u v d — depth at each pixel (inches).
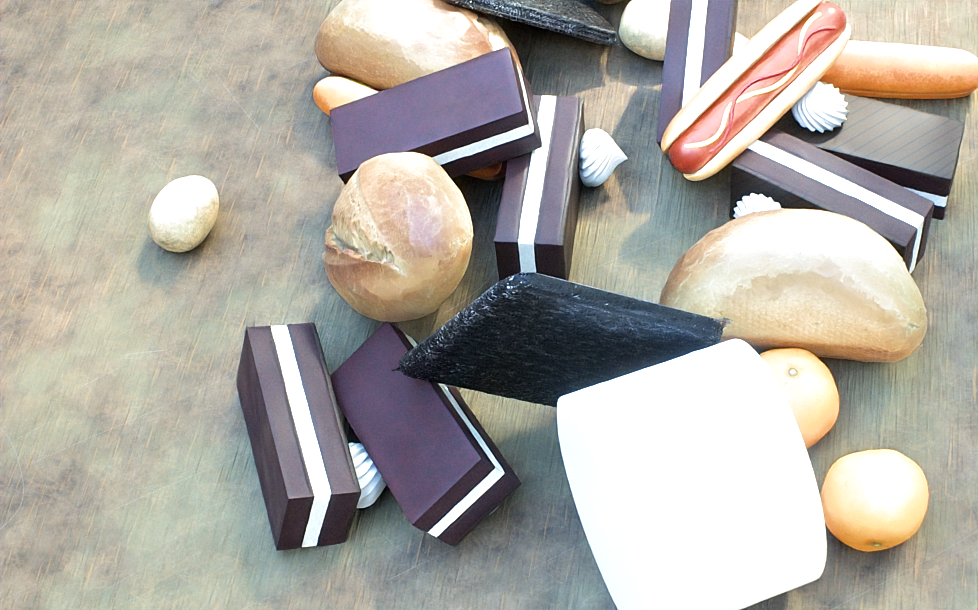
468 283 39.81
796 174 38.48
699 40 39.81
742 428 30.85
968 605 33.66
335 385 36.54
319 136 43.09
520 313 32.20
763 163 38.76
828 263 34.81
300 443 34.86
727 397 31.21
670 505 30.38
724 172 41.28
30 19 46.97
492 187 41.56
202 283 40.46
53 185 42.87
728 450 30.68
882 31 43.90
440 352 33.80
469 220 35.15
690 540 30.45
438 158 38.93
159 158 43.11
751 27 44.32
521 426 37.27
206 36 45.79
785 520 30.79
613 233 40.38
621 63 43.83
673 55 39.90
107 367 39.15
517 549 35.41
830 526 33.92
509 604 34.63
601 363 34.50
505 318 32.40
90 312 40.20
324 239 40.98
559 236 37.91
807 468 30.77
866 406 36.84
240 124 43.60
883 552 34.61
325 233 41.09
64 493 37.10
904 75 40.99
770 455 30.72
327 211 41.52
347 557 35.60
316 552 35.73
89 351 39.48
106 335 39.73
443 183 35.21
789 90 38.76
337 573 35.39
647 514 30.31
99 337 39.71
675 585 30.65
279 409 35.31
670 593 30.70
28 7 47.31
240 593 35.26
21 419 38.43
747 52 38.67
